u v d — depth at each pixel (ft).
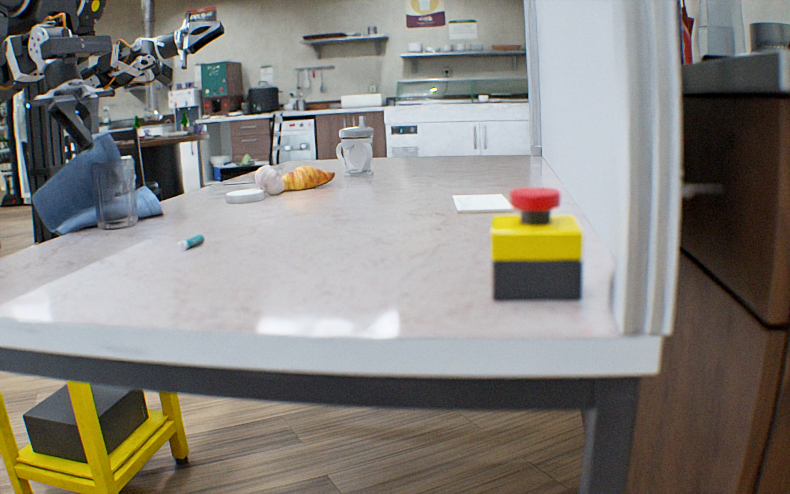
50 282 1.923
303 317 1.512
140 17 22.920
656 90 1.152
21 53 2.859
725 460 1.529
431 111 19.708
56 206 2.918
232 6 22.256
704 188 1.651
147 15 15.010
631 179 1.202
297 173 3.873
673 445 2.098
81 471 3.918
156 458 5.039
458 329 1.386
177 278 1.916
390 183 3.969
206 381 1.509
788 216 1.247
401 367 1.375
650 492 2.374
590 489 1.409
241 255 2.191
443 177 4.165
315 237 2.436
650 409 2.516
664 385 2.303
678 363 2.116
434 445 5.225
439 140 19.887
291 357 1.414
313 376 1.453
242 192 3.568
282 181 3.711
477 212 2.785
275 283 1.818
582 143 2.624
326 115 20.715
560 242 1.504
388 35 21.593
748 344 1.435
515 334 1.335
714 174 1.717
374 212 2.933
